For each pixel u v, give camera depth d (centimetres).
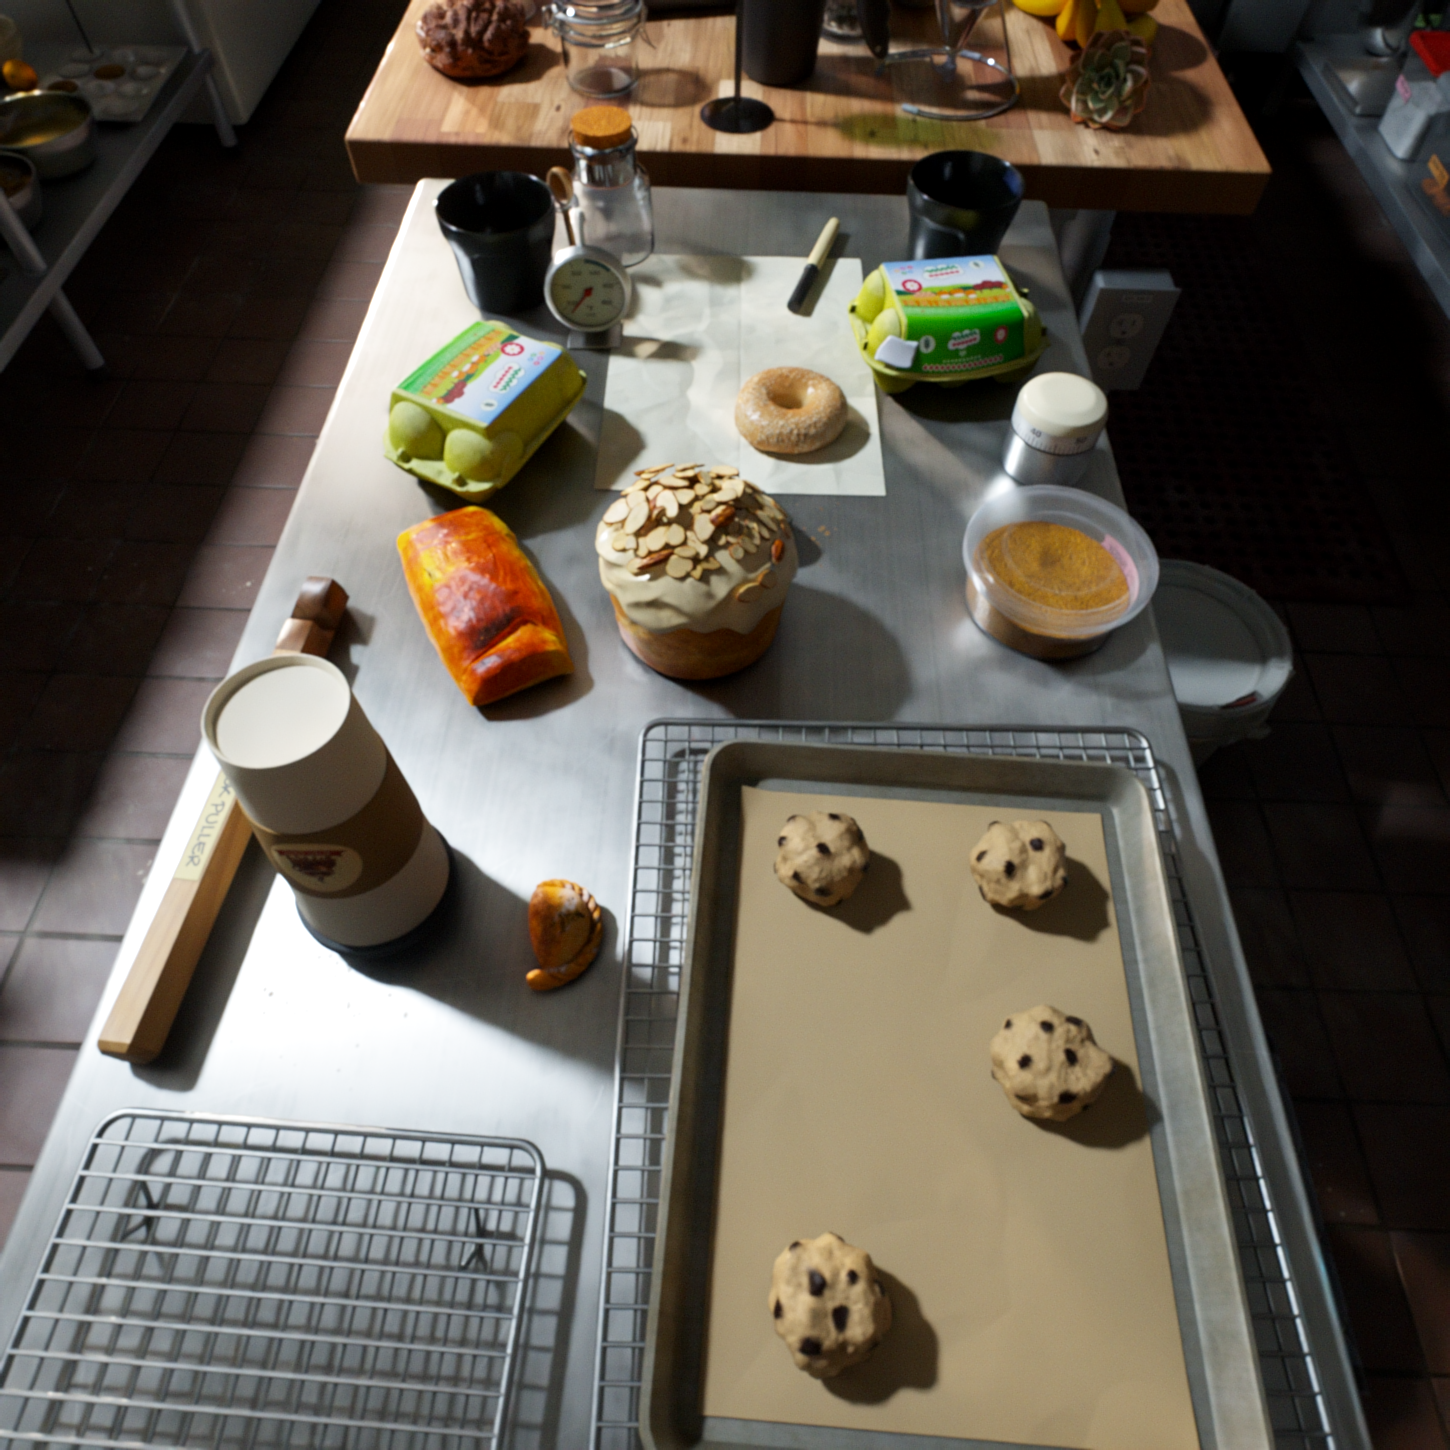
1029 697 61.4
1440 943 148.5
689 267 86.1
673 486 56.0
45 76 238.3
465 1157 46.3
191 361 219.2
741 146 95.8
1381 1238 126.5
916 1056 46.8
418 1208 45.1
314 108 282.4
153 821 156.4
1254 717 140.3
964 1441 38.7
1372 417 215.0
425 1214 45.0
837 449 73.6
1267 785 163.2
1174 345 225.8
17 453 202.1
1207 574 153.5
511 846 55.2
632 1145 46.7
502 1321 42.7
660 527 54.8
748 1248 42.2
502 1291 43.3
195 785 57.1
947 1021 47.7
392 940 49.8
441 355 68.8
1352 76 249.4
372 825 43.3
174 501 195.3
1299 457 205.6
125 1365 41.6
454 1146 44.9
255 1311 41.2
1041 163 95.2
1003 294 73.8
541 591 62.1
